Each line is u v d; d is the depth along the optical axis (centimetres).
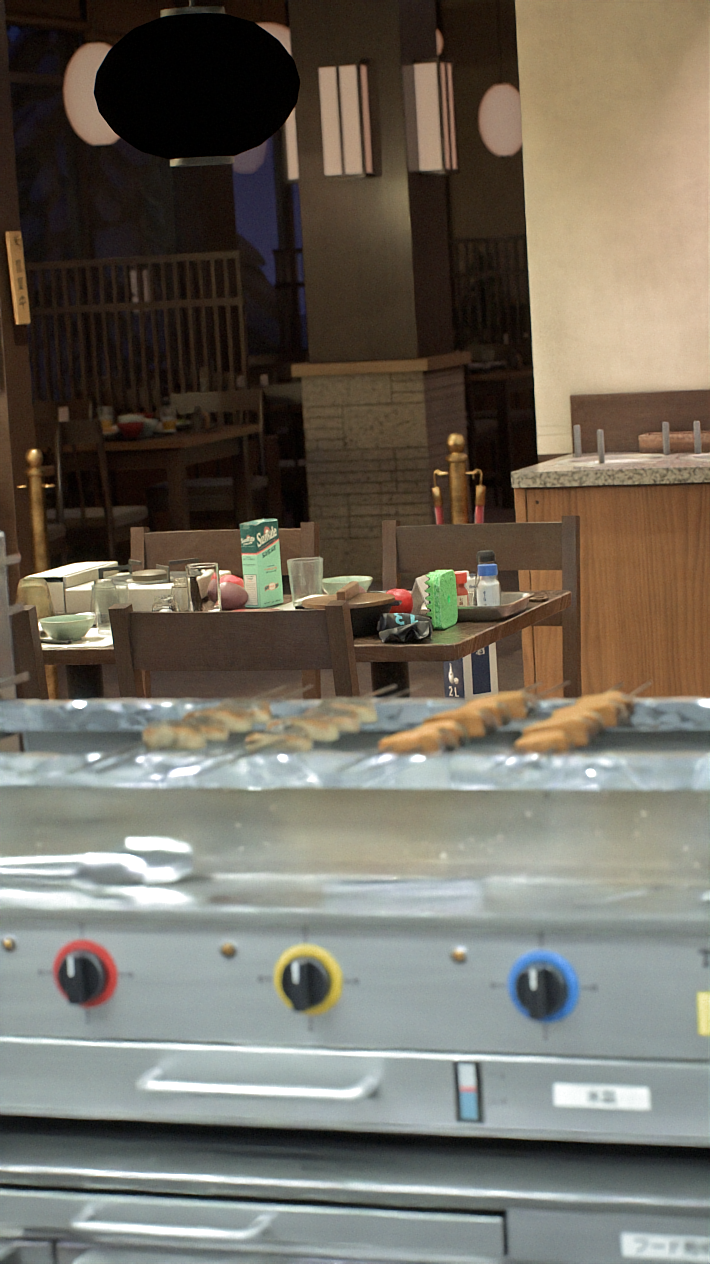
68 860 239.4
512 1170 220.5
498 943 220.2
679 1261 211.9
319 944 224.9
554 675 788.9
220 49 582.6
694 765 226.6
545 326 837.0
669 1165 219.6
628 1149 223.9
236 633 532.4
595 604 782.6
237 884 235.2
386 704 262.6
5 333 894.0
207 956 228.1
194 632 535.4
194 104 582.0
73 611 630.6
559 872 230.8
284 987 225.1
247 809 242.4
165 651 538.5
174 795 244.3
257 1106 228.0
